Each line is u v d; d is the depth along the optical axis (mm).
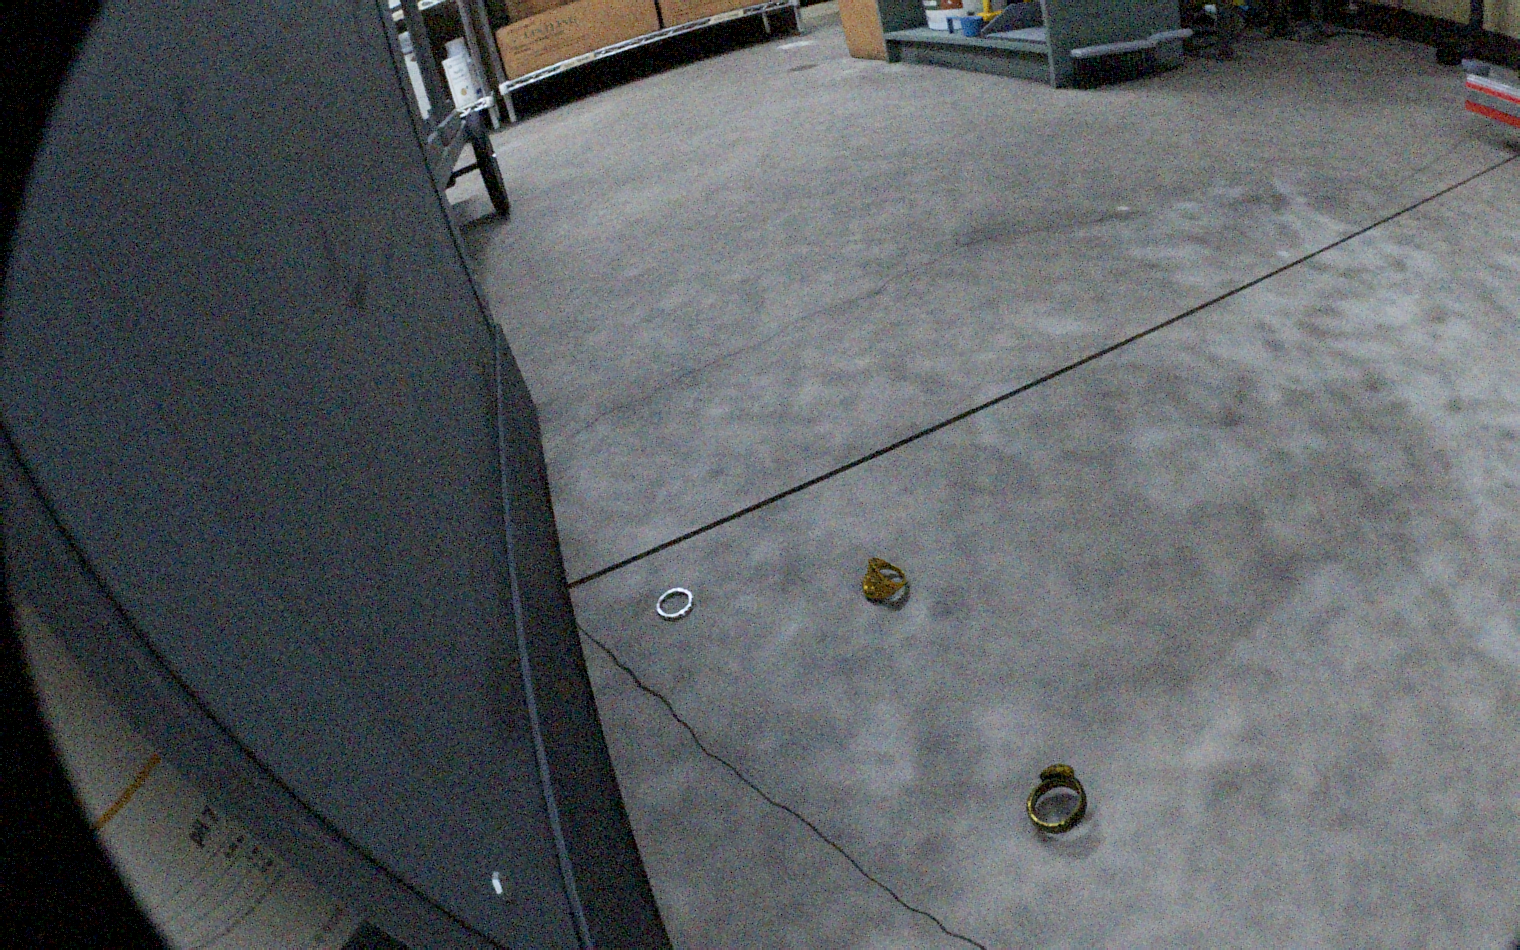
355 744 112
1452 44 1267
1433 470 346
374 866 98
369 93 312
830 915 241
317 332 176
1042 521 393
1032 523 393
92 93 71
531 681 253
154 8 93
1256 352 477
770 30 3161
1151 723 281
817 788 290
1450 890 171
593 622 392
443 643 192
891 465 457
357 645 137
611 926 189
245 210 141
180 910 95
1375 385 419
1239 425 420
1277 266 571
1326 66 1262
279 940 117
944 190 848
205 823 105
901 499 430
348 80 272
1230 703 277
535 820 192
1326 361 452
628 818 287
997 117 1104
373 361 222
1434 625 270
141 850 89
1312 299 519
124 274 82
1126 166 828
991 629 342
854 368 557
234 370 120
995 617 348
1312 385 435
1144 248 638
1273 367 459
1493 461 335
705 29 3045
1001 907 231
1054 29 1168
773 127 1320
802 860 263
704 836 278
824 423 507
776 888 254
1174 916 210
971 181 860
